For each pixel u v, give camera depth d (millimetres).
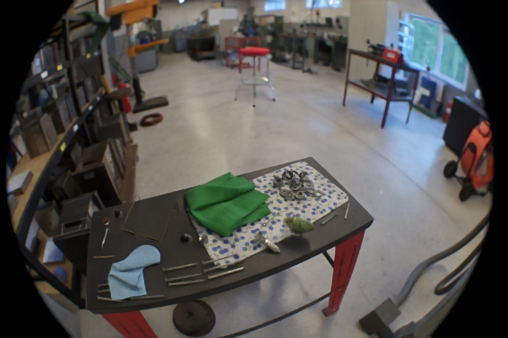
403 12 2960
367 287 886
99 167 985
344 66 5603
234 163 1757
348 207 546
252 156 1833
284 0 7172
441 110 3126
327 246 467
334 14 5033
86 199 850
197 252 452
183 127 2310
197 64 5766
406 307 733
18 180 614
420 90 3086
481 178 1272
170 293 367
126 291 350
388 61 1889
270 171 680
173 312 806
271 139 2060
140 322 382
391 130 2317
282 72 4529
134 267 392
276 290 932
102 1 1705
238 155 1848
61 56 1198
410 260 960
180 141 2062
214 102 2916
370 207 1336
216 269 419
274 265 427
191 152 1898
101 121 2065
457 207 1224
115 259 414
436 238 1039
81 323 639
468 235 678
